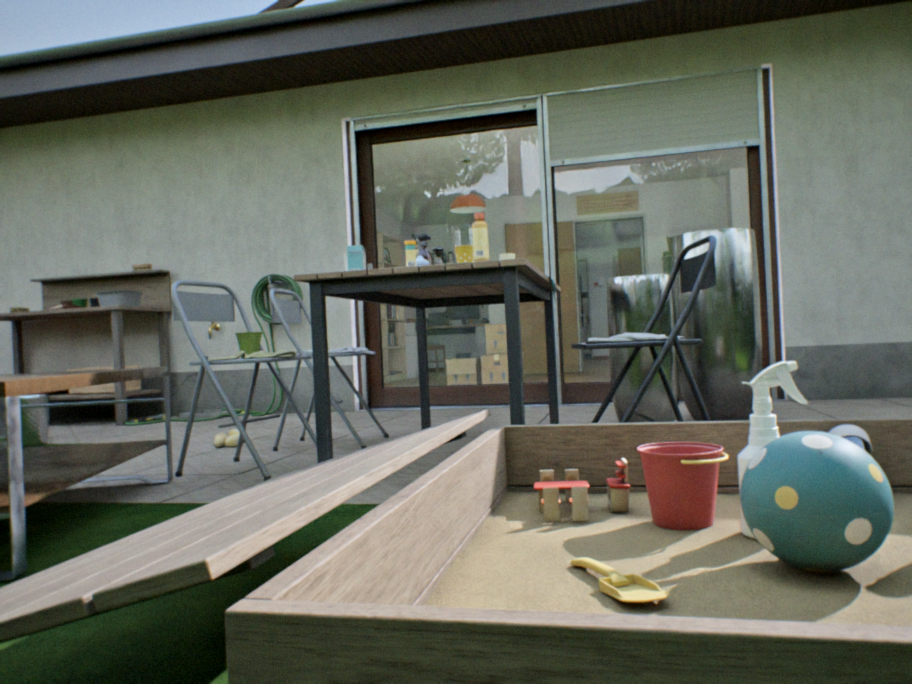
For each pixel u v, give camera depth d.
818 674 0.475
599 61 5.040
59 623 0.612
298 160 5.575
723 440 1.595
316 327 2.529
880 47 4.632
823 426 1.548
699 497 1.296
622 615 0.526
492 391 5.421
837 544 0.982
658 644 0.498
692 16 4.643
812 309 4.737
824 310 4.721
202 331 5.782
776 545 1.032
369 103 5.436
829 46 4.700
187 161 5.798
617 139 5.046
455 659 0.532
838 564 1.005
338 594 0.726
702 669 0.492
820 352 4.729
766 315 4.888
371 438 3.831
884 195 4.633
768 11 4.628
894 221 4.621
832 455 1.008
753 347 3.646
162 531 1.142
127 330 5.942
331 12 4.754
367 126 5.472
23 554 1.666
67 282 6.025
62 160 6.072
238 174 5.695
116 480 2.901
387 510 0.896
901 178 4.610
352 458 1.510
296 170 5.579
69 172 6.057
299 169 5.573
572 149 5.120
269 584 0.634
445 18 4.657
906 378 4.614
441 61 5.179
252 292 5.501
